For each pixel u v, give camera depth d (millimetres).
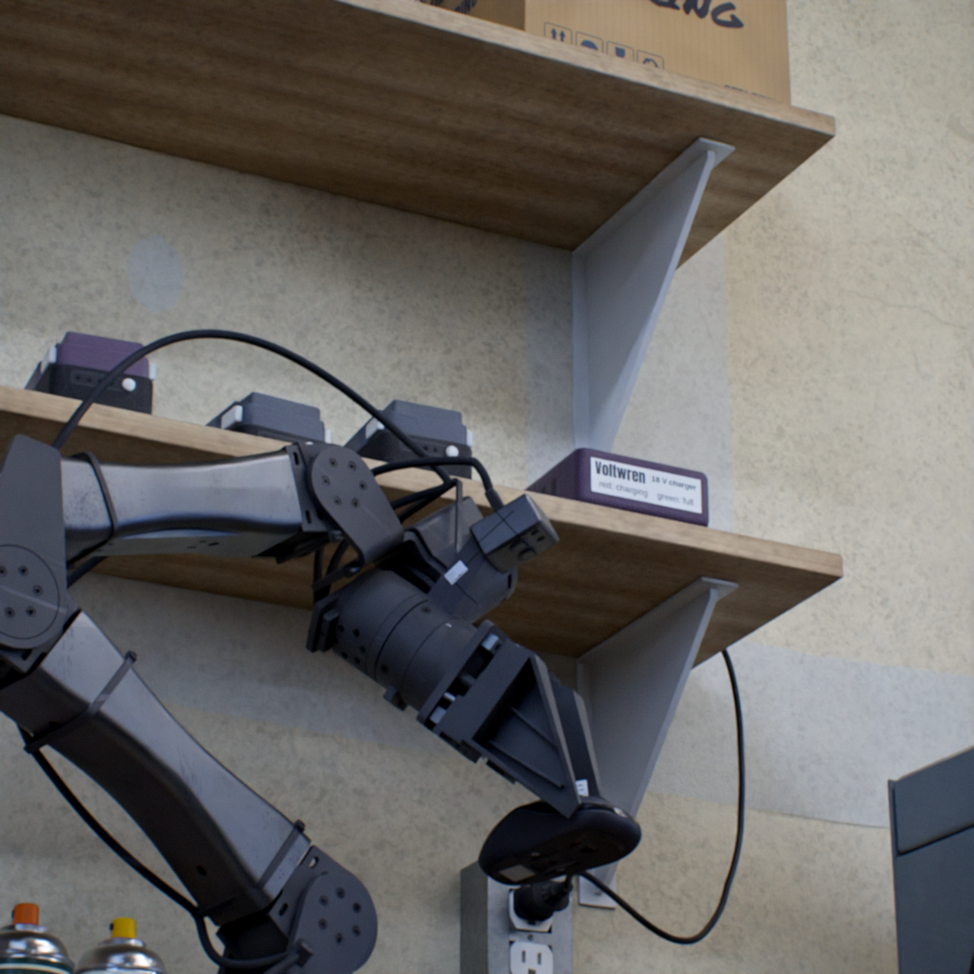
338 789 2142
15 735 2042
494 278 2376
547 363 2369
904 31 2694
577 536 2049
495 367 2344
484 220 2371
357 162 2285
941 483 2515
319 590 1814
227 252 2268
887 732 2390
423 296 2338
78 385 1915
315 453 1766
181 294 2235
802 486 2444
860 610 2424
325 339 2280
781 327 2497
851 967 2291
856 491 2469
